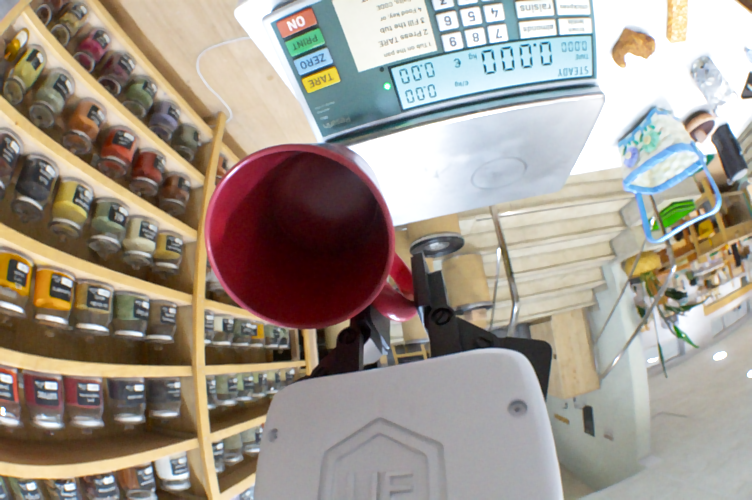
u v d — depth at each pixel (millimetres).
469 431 73
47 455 323
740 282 4157
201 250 1049
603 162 594
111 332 833
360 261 176
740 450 707
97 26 523
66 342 625
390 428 81
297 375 1980
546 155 340
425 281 140
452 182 389
